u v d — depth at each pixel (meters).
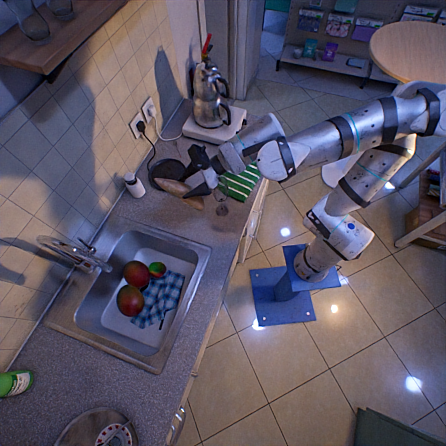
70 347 0.874
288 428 1.482
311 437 1.462
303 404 1.532
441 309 1.761
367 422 1.385
